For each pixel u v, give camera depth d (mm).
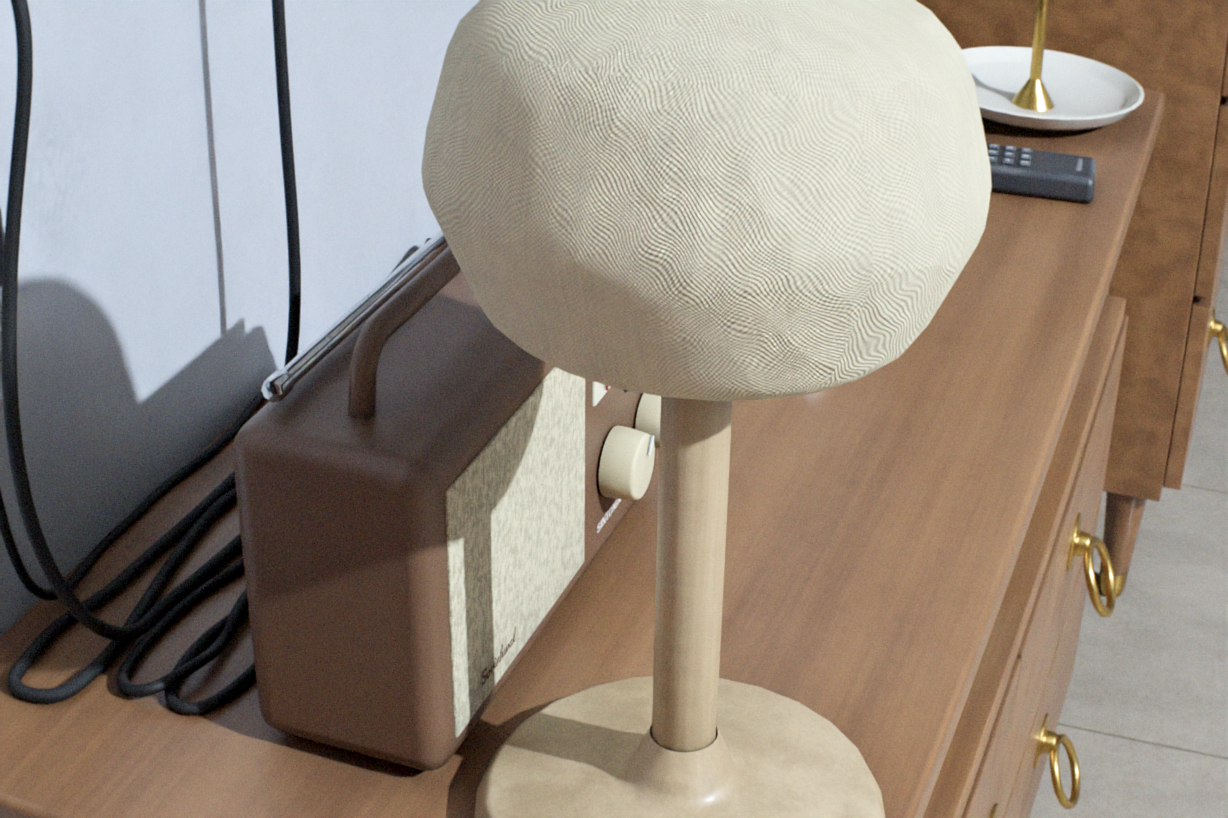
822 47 505
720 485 617
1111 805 1646
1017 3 1670
